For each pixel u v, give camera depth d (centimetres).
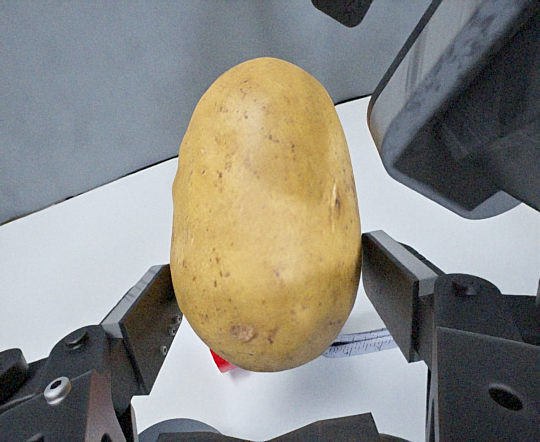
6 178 44.1
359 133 43.0
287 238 6.6
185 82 42.5
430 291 5.8
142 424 20.6
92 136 44.0
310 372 21.1
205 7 37.1
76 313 30.0
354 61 47.7
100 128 43.8
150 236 36.5
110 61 38.3
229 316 6.9
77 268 35.3
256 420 19.5
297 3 39.5
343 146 8.3
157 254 33.9
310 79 8.2
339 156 7.8
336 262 7.1
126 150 47.6
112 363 5.7
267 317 6.6
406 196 31.7
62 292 32.7
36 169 45.0
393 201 31.7
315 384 20.4
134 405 21.8
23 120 39.4
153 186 45.0
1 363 5.1
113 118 43.6
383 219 30.2
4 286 35.9
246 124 7.2
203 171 7.6
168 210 39.6
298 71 8.1
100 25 35.2
